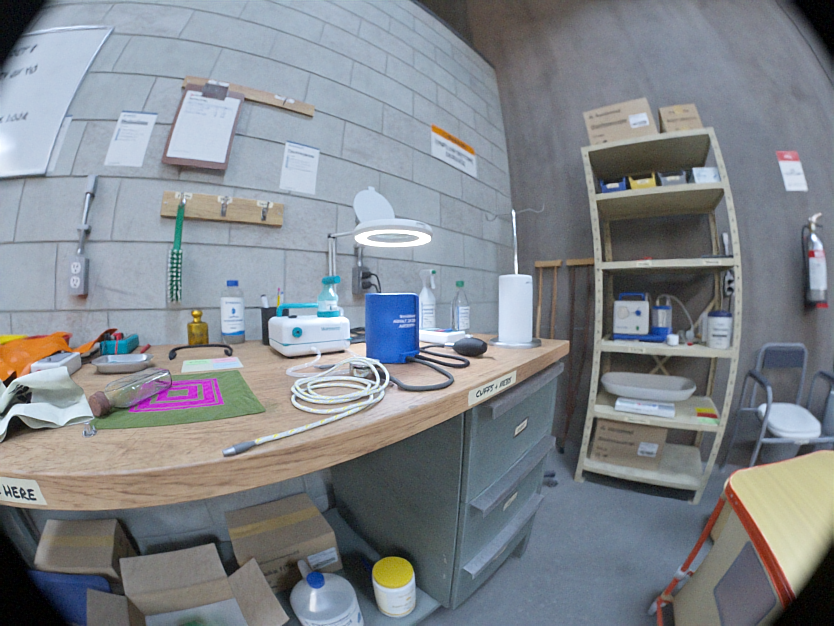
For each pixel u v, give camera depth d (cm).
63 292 35.3
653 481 88.6
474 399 40.3
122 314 50.4
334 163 100.2
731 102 71.1
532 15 162.1
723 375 95.0
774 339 70.2
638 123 98.5
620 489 102.2
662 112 87.3
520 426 58.7
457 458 46.3
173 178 59.3
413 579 47.1
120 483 10.0
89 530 21.7
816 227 42.5
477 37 210.2
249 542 48.4
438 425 49.8
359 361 43.8
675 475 84.6
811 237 43.1
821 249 37.5
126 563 20.9
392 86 119.1
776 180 61.1
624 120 103.9
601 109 112.3
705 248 105.0
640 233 135.5
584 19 129.8
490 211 179.5
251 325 80.5
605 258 153.6
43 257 29.0
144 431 16.8
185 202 62.2
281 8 71.3
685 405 98.6
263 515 61.0
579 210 164.4
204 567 33.8
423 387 37.7
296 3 75.3
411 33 127.4
